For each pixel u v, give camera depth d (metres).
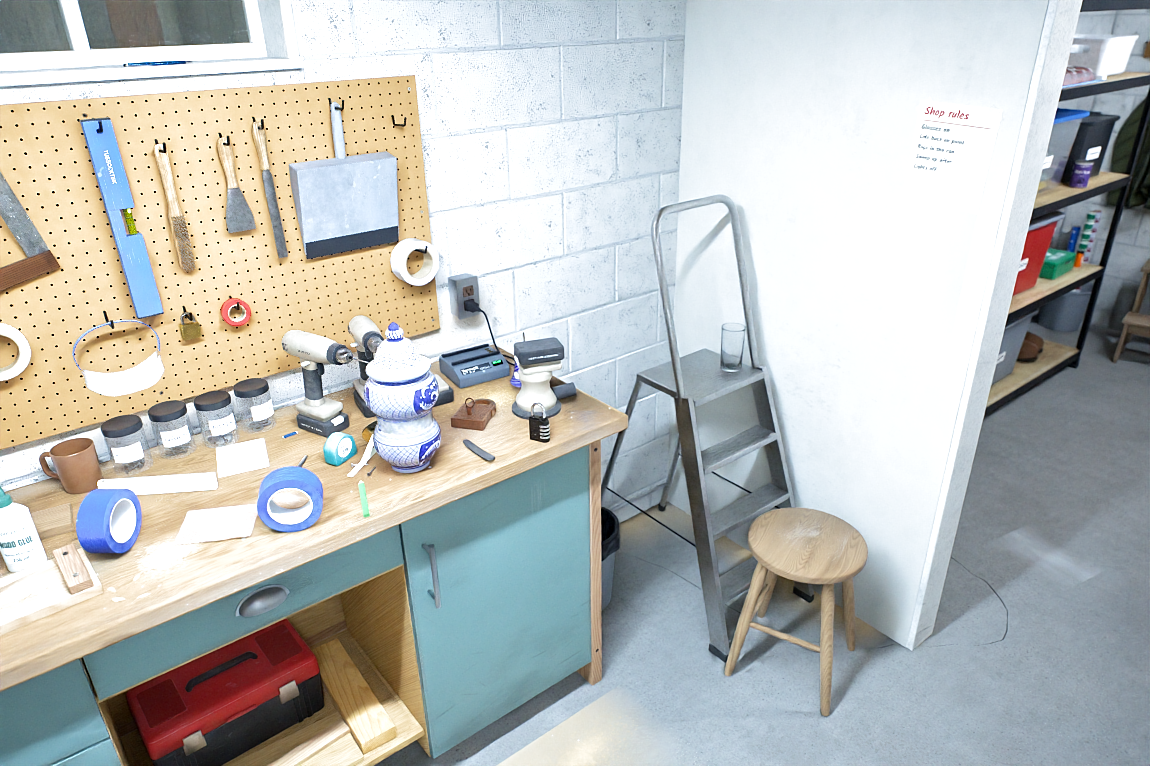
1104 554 2.826
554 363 1.901
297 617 2.227
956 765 2.059
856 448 2.366
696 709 2.238
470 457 1.760
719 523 2.375
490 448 1.794
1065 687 2.285
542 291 2.416
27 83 1.460
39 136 1.492
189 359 1.802
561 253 2.412
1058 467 3.353
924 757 2.083
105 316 1.659
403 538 1.688
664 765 2.075
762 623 2.543
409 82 1.908
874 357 2.226
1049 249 4.010
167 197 1.642
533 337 2.454
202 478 1.642
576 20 2.170
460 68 2.003
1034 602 2.608
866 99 2.026
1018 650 2.418
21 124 1.469
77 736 1.380
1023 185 1.823
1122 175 3.803
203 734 1.817
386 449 1.648
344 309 2.000
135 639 1.387
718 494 2.919
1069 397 3.937
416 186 2.011
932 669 2.356
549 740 2.152
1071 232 4.580
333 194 1.836
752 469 2.740
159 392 1.785
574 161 2.326
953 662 2.379
